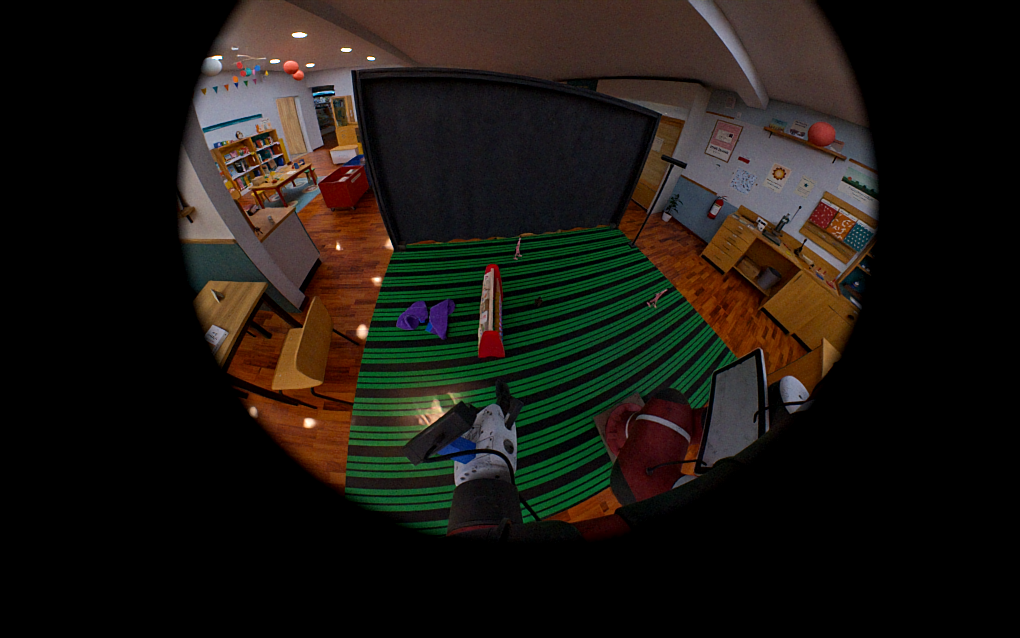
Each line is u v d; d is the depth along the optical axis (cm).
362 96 58.1
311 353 47.3
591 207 139.5
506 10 164.4
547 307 85.1
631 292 96.1
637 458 17.1
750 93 145.7
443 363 55.7
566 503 20.0
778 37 59.4
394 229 96.6
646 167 364.7
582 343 69.8
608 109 100.6
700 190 291.3
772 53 78.4
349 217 225.6
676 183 341.0
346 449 40.6
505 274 100.3
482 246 117.0
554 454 33.2
